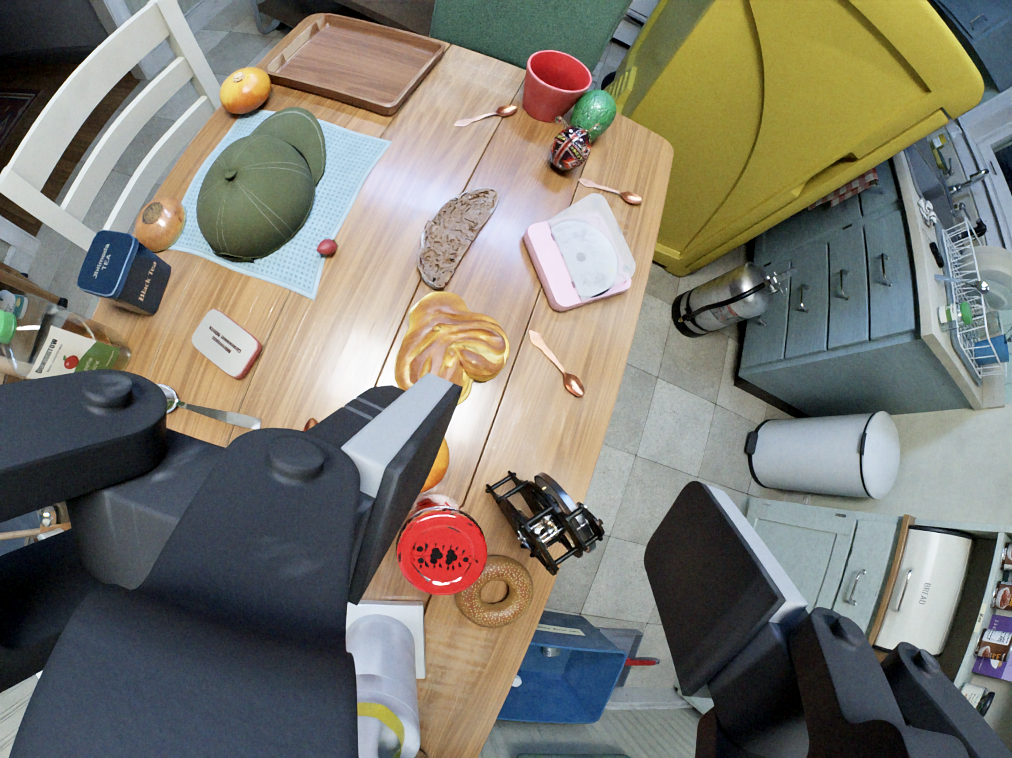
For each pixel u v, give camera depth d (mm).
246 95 454
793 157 776
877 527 807
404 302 523
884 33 350
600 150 635
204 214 407
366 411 56
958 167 871
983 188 754
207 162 477
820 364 1060
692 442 1445
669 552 69
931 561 601
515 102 612
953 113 380
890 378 921
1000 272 559
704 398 1484
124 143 420
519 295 561
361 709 240
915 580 617
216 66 1210
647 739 898
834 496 1277
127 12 738
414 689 326
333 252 498
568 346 566
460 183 565
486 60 615
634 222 626
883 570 726
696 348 1506
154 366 429
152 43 347
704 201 1104
